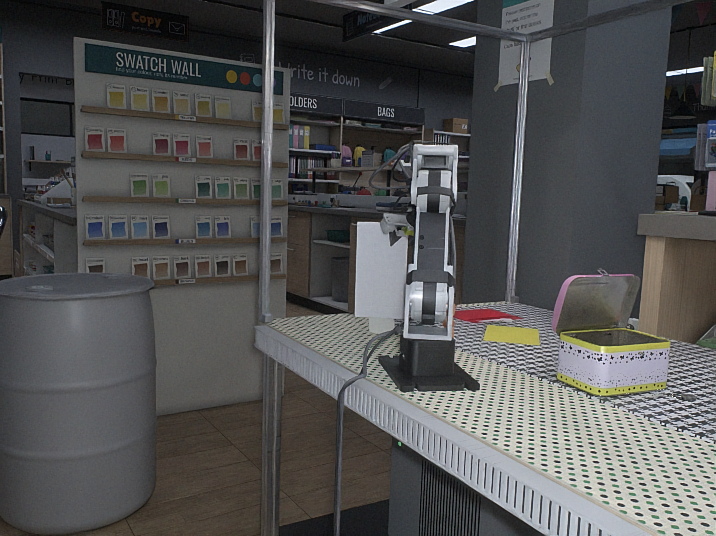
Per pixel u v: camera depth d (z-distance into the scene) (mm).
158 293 2806
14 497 1845
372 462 2457
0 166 6756
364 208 5571
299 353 1185
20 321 1783
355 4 1463
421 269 1062
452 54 8840
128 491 1944
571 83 1812
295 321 1452
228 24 7621
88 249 2627
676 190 7020
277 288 3121
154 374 2059
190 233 2853
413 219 1382
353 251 4836
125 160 2665
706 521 602
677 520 602
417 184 1106
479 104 2128
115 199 2630
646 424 859
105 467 1875
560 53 1841
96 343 1822
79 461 1833
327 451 2545
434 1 6411
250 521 1991
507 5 2005
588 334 1069
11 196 6867
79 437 1825
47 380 1784
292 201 5967
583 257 1873
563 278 1860
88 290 1855
